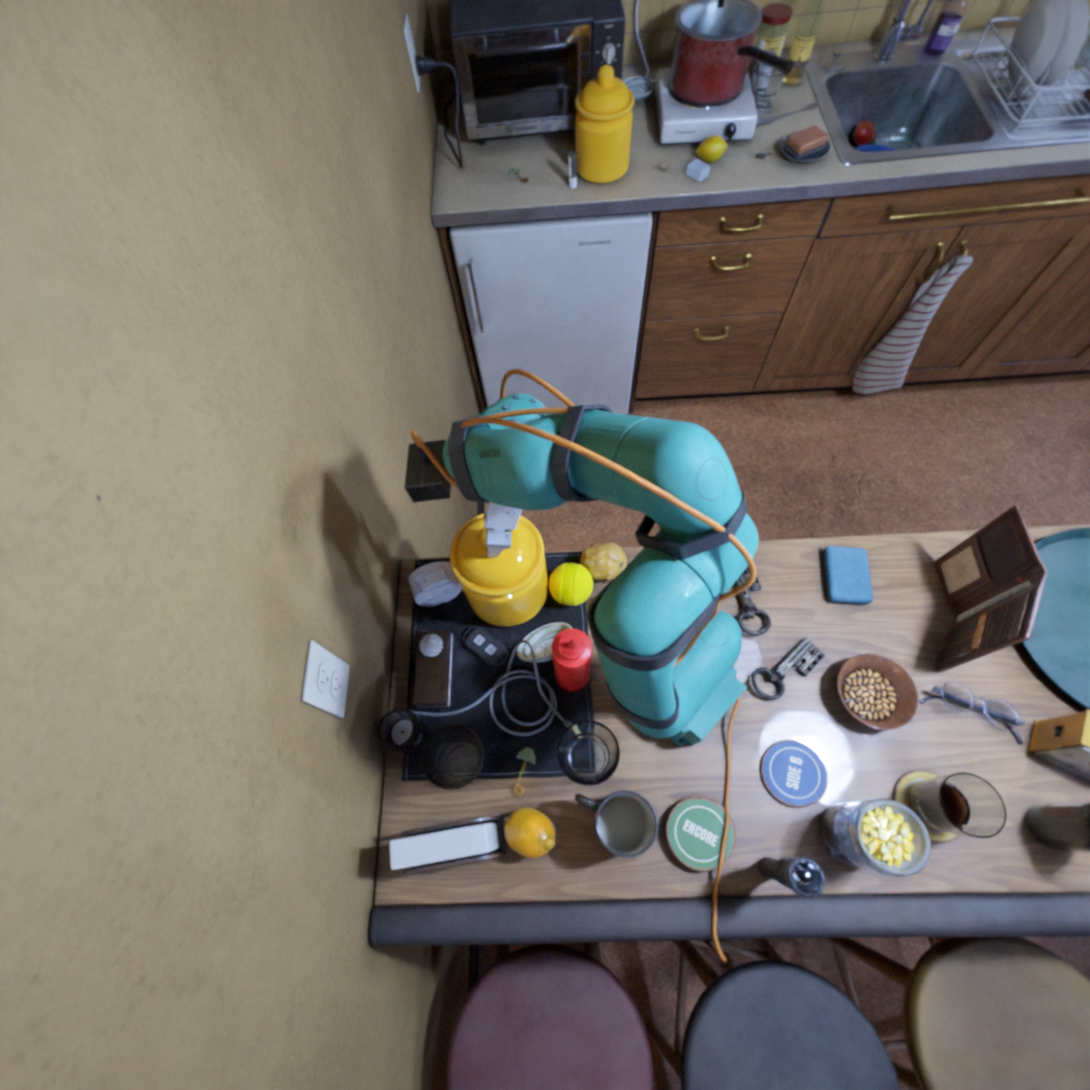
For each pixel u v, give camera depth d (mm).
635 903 763
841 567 927
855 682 862
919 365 2036
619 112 1298
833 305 1782
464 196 1454
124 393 383
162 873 397
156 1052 386
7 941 291
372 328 920
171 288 436
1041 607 900
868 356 1934
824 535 1983
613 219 1471
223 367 499
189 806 427
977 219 1531
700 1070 899
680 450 414
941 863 768
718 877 762
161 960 393
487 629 944
